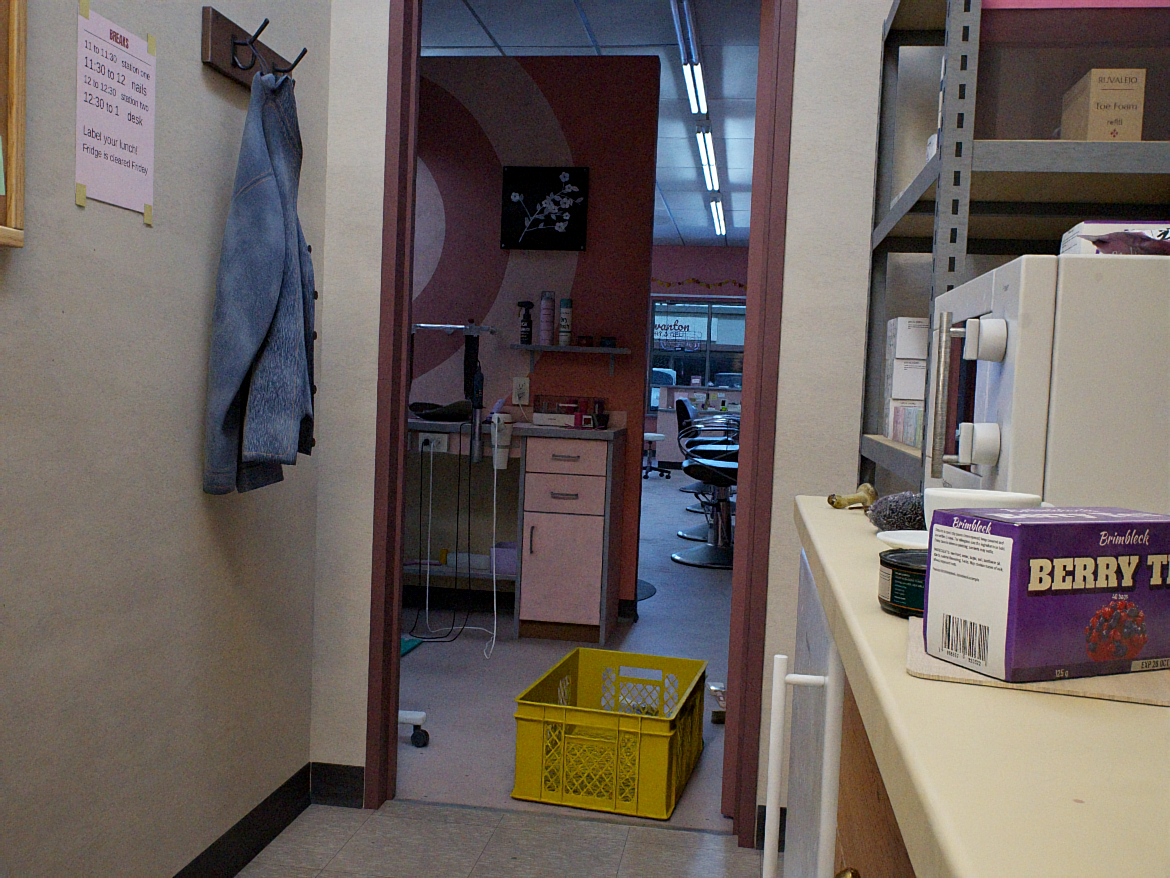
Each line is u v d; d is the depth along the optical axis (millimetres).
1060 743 449
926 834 377
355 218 2592
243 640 2283
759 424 2466
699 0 5804
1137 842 350
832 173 2425
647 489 11044
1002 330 1006
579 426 4448
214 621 2152
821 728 964
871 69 2402
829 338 2442
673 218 13397
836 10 2407
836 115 2417
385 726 2670
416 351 4938
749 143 9099
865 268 2424
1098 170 1442
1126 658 557
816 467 2460
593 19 6164
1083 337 960
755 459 2535
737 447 7599
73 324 1658
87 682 1740
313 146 2514
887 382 2254
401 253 2612
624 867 2386
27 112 1530
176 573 1998
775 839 970
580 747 3157
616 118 4755
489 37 6594
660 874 2359
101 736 1786
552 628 4458
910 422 1909
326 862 2349
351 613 2640
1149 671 565
